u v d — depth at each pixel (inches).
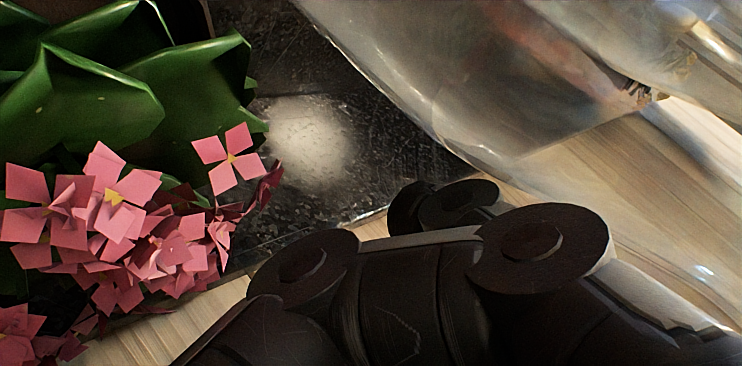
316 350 3.14
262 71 9.99
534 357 2.45
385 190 10.25
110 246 2.73
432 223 5.66
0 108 2.21
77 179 2.34
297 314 3.23
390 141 11.90
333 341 3.26
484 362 2.84
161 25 3.11
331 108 11.63
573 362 2.20
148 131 3.18
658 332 2.06
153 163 4.02
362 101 12.70
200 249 3.27
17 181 2.29
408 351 3.00
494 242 3.00
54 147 2.98
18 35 2.95
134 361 5.88
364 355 3.18
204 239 3.40
